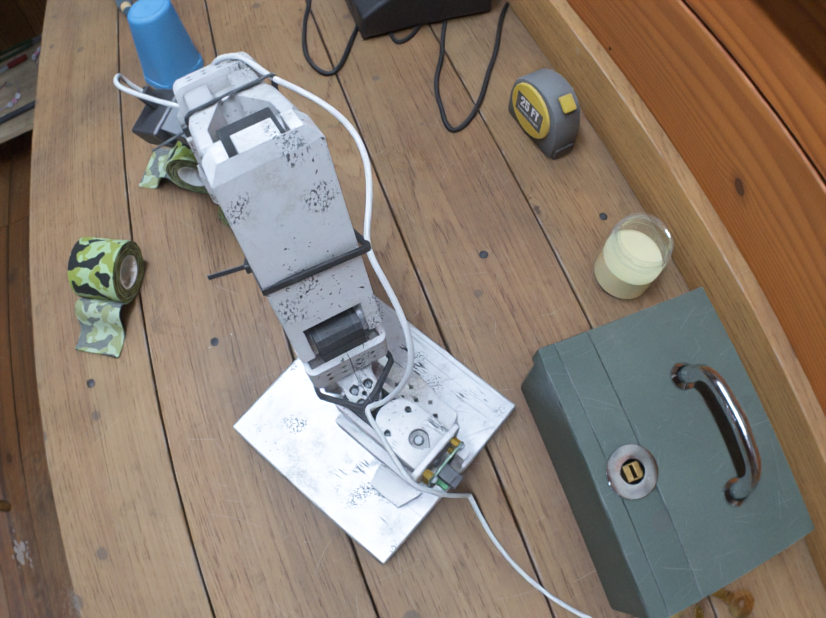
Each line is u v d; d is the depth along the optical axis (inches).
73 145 22.79
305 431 17.27
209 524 16.68
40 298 19.80
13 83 59.69
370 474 16.75
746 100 14.84
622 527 13.44
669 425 14.46
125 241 18.61
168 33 21.52
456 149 22.21
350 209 21.14
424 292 20.08
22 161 67.03
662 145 18.95
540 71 20.72
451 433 14.11
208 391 18.41
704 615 15.27
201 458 17.52
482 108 23.08
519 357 18.84
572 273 20.05
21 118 57.05
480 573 16.13
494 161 21.98
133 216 21.18
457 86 23.57
